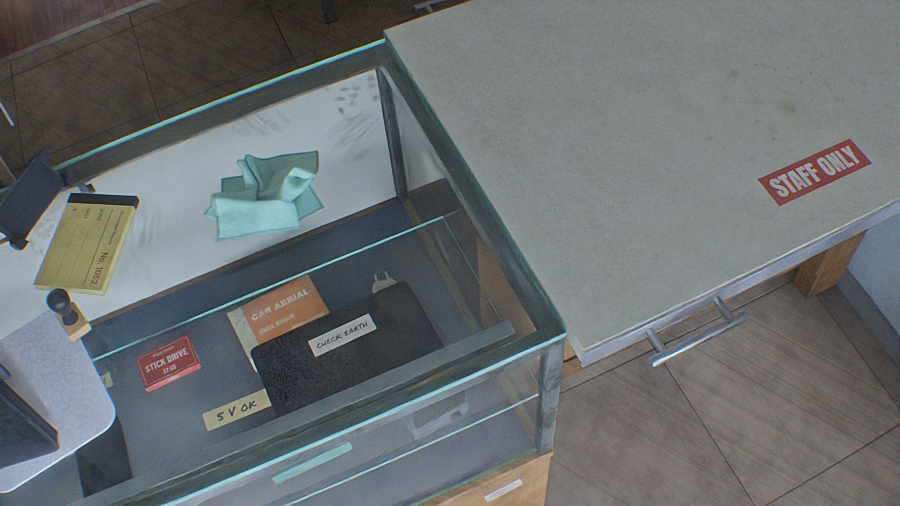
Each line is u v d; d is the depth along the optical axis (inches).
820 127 45.13
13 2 115.65
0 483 35.71
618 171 43.96
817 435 74.06
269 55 104.64
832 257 76.15
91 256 42.03
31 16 113.27
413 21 51.09
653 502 71.75
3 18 113.71
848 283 80.52
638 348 80.03
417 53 49.49
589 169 44.12
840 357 78.21
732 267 40.44
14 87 105.07
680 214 42.30
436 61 49.04
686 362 78.95
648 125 45.62
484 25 50.58
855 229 42.09
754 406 76.07
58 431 37.11
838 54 48.30
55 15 112.83
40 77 105.72
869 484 71.10
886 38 49.04
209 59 104.98
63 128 100.05
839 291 82.11
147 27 109.51
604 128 45.63
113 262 41.93
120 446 43.79
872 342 78.85
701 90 46.93
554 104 46.74
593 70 48.09
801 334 79.83
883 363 77.53
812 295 81.81
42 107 102.46
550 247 41.57
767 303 81.93
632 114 46.11
